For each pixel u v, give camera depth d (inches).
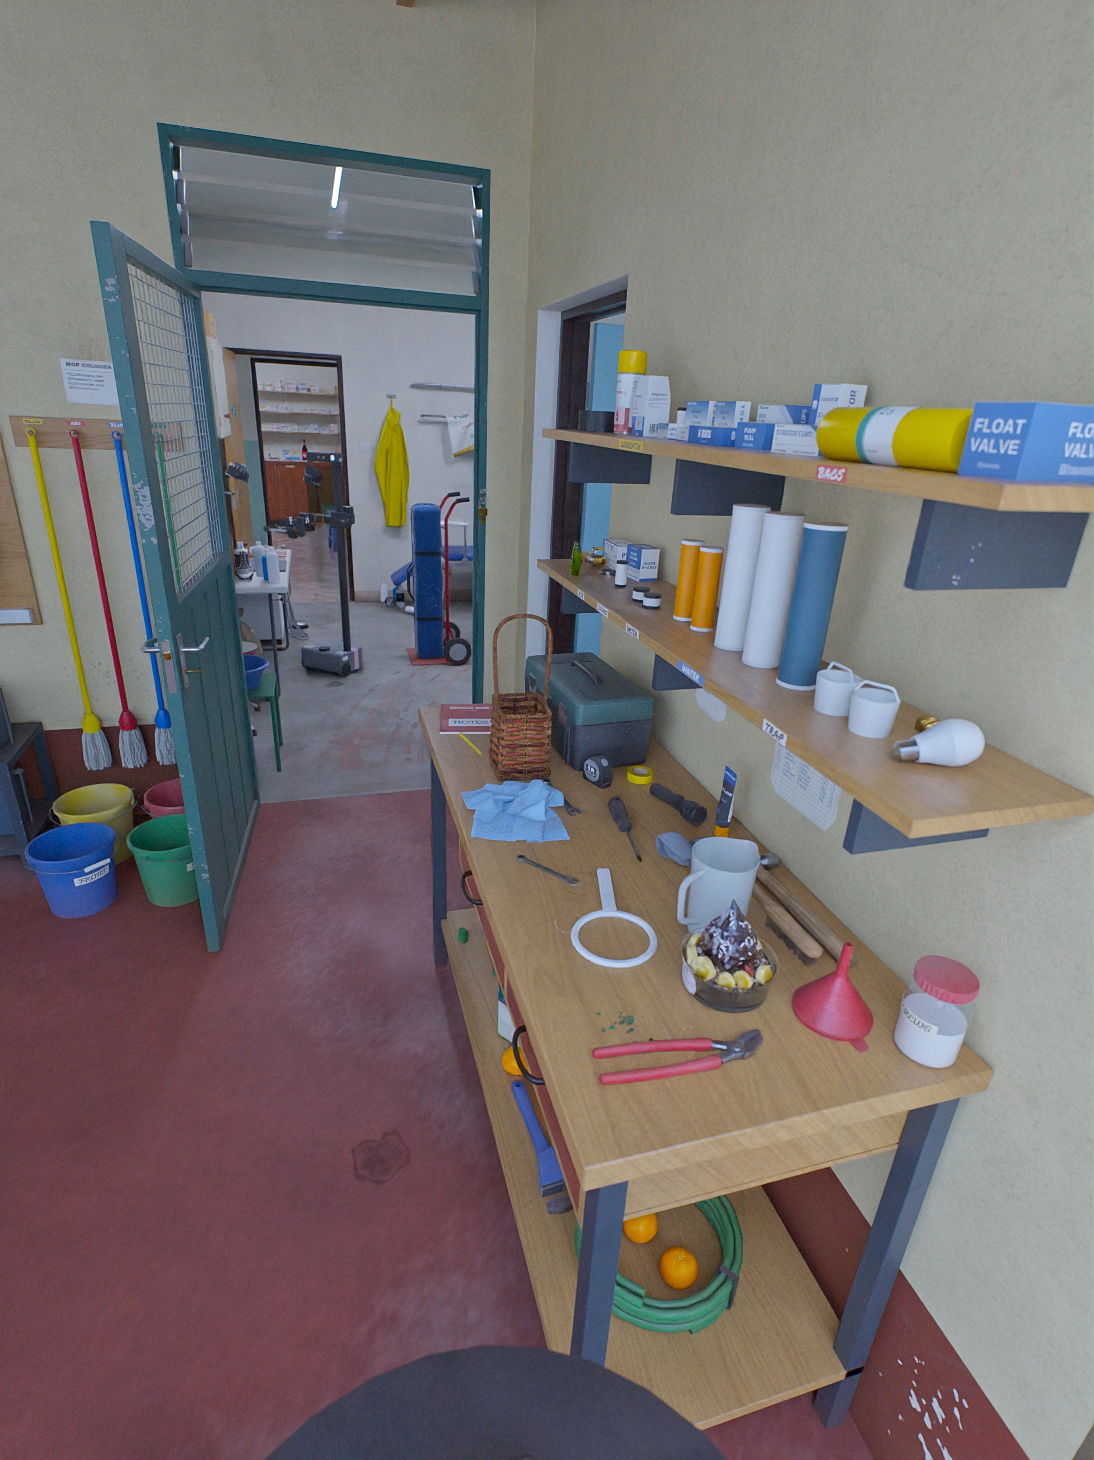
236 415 232.37
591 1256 38.52
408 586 212.10
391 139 103.38
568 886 54.84
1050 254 34.83
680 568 59.66
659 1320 52.75
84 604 115.04
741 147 58.02
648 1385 50.73
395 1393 26.88
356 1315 60.34
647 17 71.38
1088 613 34.27
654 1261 58.20
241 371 286.79
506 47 102.99
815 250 50.58
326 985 94.21
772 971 44.57
